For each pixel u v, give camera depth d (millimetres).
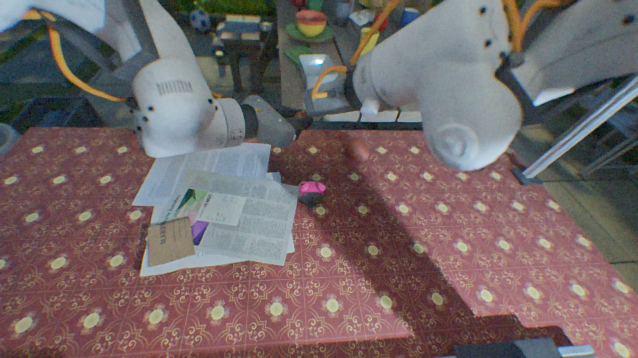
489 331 442
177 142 292
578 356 405
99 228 511
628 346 443
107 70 225
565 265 534
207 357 390
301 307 445
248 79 2292
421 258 520
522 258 537
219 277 467
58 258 468
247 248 505
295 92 846
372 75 266
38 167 598
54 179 579
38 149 633
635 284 1293
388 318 444
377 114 818
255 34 1847
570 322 461
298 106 795
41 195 550
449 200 624
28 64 2177
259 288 460
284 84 873
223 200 573
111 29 246
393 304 459
